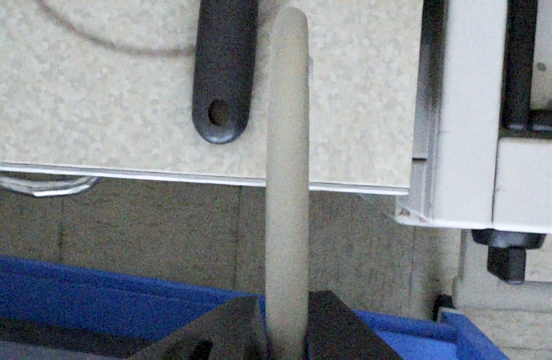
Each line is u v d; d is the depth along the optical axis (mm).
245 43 291
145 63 308
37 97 310
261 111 308
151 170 310
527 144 316
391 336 1009
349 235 1226
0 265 1031
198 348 108
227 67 291
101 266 1238
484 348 924
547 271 1220
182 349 108
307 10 305
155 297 1015
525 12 311
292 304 113
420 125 369
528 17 311
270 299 114
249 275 1232
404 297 1227
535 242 380
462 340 985
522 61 312
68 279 1029
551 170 316
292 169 112
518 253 377
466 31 314
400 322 1020
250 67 294
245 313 117
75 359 918
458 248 1222
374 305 1229
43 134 310
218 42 290
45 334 970
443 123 317
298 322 115
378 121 307
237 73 292
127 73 308
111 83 309
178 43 307
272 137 114
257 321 122
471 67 315
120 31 308
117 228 1234
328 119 307
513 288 484
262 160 308
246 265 1232
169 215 1231
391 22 305
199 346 108
